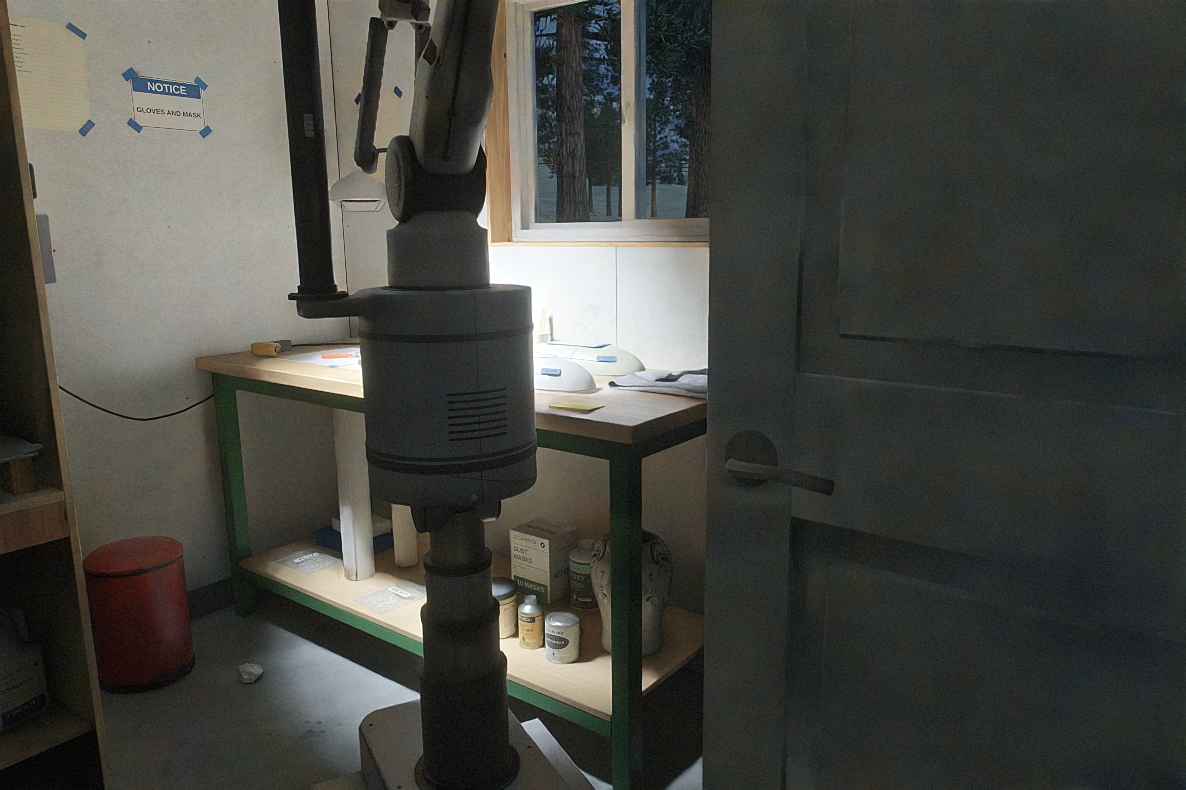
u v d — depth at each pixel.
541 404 1.854
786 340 0.902
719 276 0.942
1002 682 0.817
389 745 1.667
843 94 0.834
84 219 2.380
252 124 2.743
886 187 0.814
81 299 2.395
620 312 2.363
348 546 2.540
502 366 1.346
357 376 2.249
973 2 0.742
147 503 2.603
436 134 1.277
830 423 0.885
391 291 1.351
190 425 2.685
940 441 0.815
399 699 2.277
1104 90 0.691
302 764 2.003
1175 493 0.699
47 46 2.263
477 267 1.396
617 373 2.159
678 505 2.347
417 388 1.311
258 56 2.735
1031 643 0.794
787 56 0.853
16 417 1.846
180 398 2.650
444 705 1.485
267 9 2.742
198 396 2.696
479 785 1.515
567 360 2.027
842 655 0.922
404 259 1.368
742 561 0.982
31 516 1.706
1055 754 0.796
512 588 2.190
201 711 2.232
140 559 2.291
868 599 0.893
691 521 2.329
